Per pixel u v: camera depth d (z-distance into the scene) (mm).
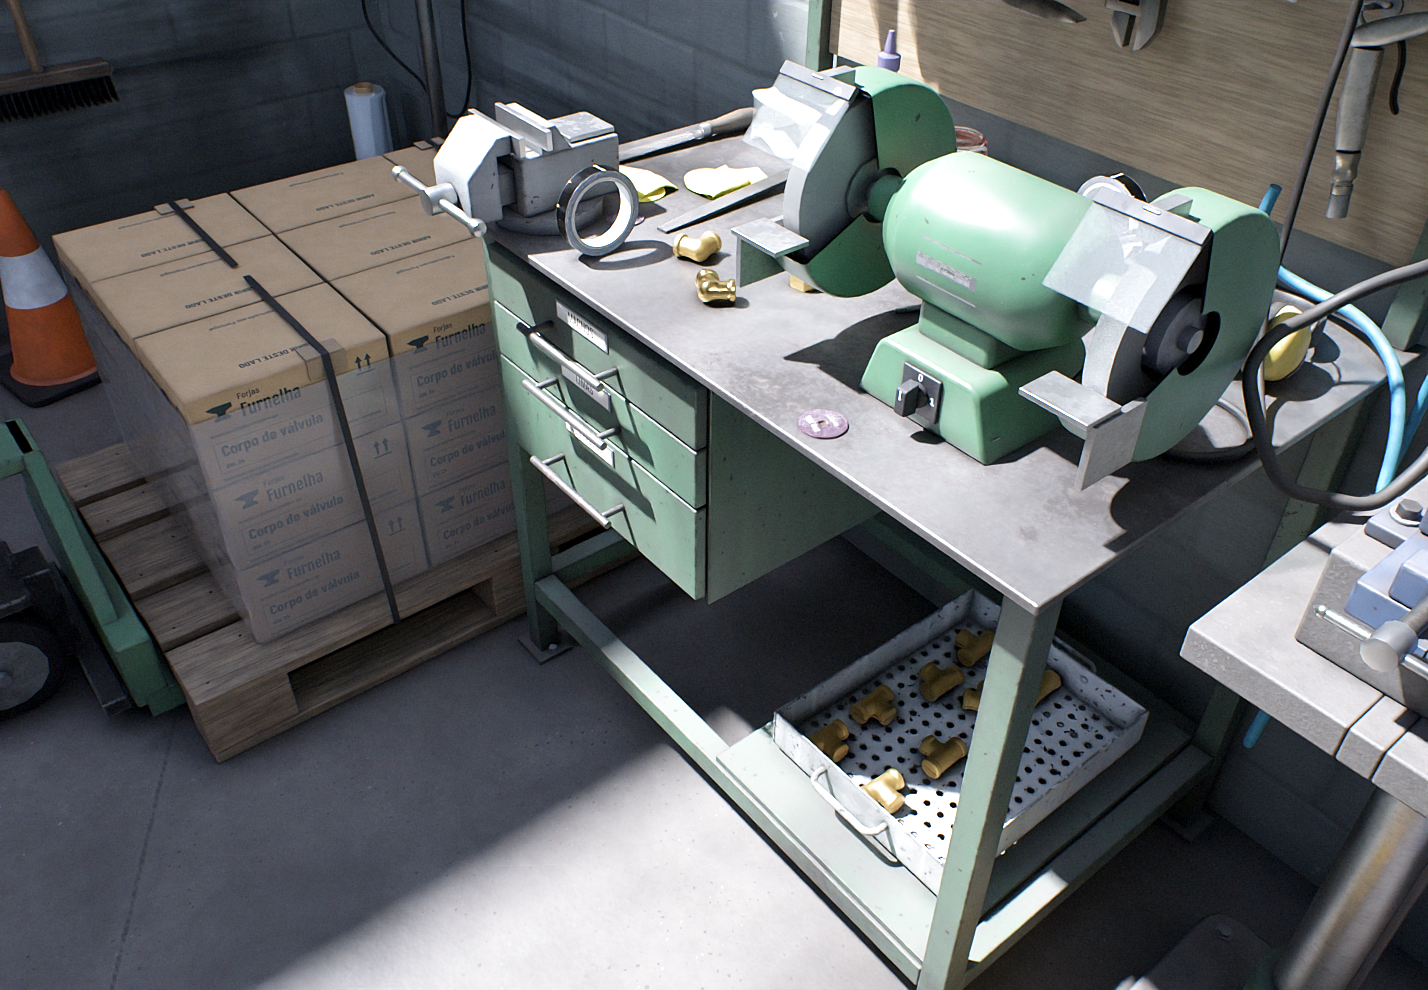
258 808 1864
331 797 1883
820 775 1627
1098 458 968
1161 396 1002
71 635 2044
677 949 1686
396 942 1686
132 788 1889
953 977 1444
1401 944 1708
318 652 1949
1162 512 1089
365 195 2214
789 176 1185
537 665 2121
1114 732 1752
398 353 1840
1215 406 1233
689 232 1537
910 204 1113
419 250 2039
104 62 2754
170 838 1816
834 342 1321
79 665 2098
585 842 1826
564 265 1456
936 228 1092
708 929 1713
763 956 1681
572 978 1648
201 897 1737
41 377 2777
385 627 2190
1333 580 881
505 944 1687
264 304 1877
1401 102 1251
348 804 1873
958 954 1410
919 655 1870
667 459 1454
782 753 1729
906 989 1646
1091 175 1624
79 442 2632
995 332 1093
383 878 1768
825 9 1840
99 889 1744
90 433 2660
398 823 1847
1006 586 1005
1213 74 1401
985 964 1507
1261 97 1366
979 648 1847
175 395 1678
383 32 3235
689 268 1457
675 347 1306
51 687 2010
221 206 2163
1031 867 1584
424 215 2151
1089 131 1564
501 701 2052
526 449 1792
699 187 1638
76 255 1997
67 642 2046
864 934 1711
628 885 1768
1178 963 1626
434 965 1659
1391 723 864
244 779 1908
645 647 2163
